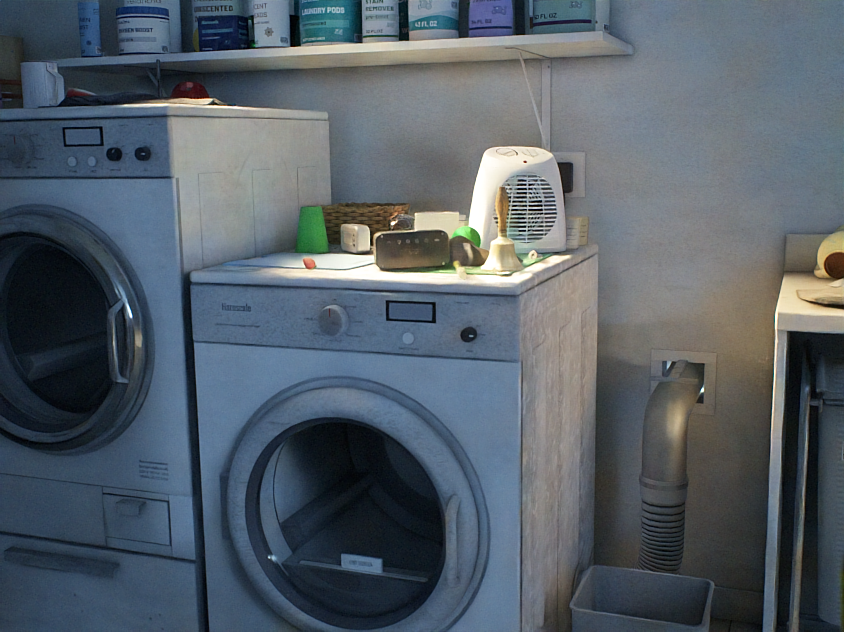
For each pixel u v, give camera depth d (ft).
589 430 8.146
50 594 7.656
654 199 8.344
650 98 8.221
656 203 8.343
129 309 6.821
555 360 6.909
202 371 6.847
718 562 8.653
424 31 7.585
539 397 6.515
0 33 10.369
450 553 6.072
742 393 8.351
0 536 7.738
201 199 6.988
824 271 7.415
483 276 6.251
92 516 7.396
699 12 7.986
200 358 6.835
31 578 7.697
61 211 7.065
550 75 8.465
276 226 7.999
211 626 7.173
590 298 7.932
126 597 7.401
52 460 7.433
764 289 8.156
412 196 9.081
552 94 8.494
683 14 8.030
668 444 7.383
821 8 7.678
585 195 8.535
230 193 7.343
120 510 7.171
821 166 7.858
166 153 6.647
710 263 8.271
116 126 6.748
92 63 8.493
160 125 6.628
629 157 8.356
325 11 7.791
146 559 7.278
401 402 6.389
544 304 6.543
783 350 6.322
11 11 10.277
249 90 9.478
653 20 8.117
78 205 6.977
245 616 7.054
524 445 6.236
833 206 7.875
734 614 8.648
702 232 8.253
